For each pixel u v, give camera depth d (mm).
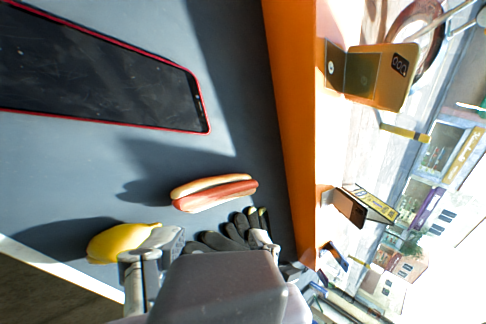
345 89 302
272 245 110
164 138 197
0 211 134
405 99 225
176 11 166
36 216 149
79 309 514
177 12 167
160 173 207
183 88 187
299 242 569
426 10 1117
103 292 209
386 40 1310
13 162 131
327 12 212
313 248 544
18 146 130
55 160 145
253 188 300
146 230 195
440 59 1179
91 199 170
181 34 175
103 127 158
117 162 175
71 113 138
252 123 278
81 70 134
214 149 247
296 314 53
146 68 160
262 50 245
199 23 182
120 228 181
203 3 179
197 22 181
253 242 117
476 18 998
